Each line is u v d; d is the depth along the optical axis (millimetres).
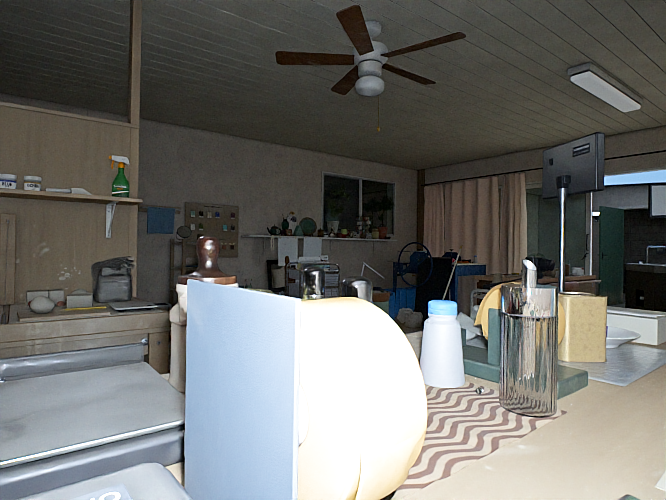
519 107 4102
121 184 2134
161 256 4766
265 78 3489
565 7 2396
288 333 184
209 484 242
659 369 636
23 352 1483
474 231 6457
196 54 3063
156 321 1751
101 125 2191
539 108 4119
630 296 6007
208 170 5098
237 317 219
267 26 2662
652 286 5426
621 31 2643
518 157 5942
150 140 4685
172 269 4787
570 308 665
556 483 320
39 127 2025
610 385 558
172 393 401
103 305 1928
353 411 165
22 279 1988
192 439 261
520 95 3786
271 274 5580
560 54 2976
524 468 342
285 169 5765
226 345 228
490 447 375
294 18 2565
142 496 136
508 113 4288
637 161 4792
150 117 4584
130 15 2332
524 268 469
